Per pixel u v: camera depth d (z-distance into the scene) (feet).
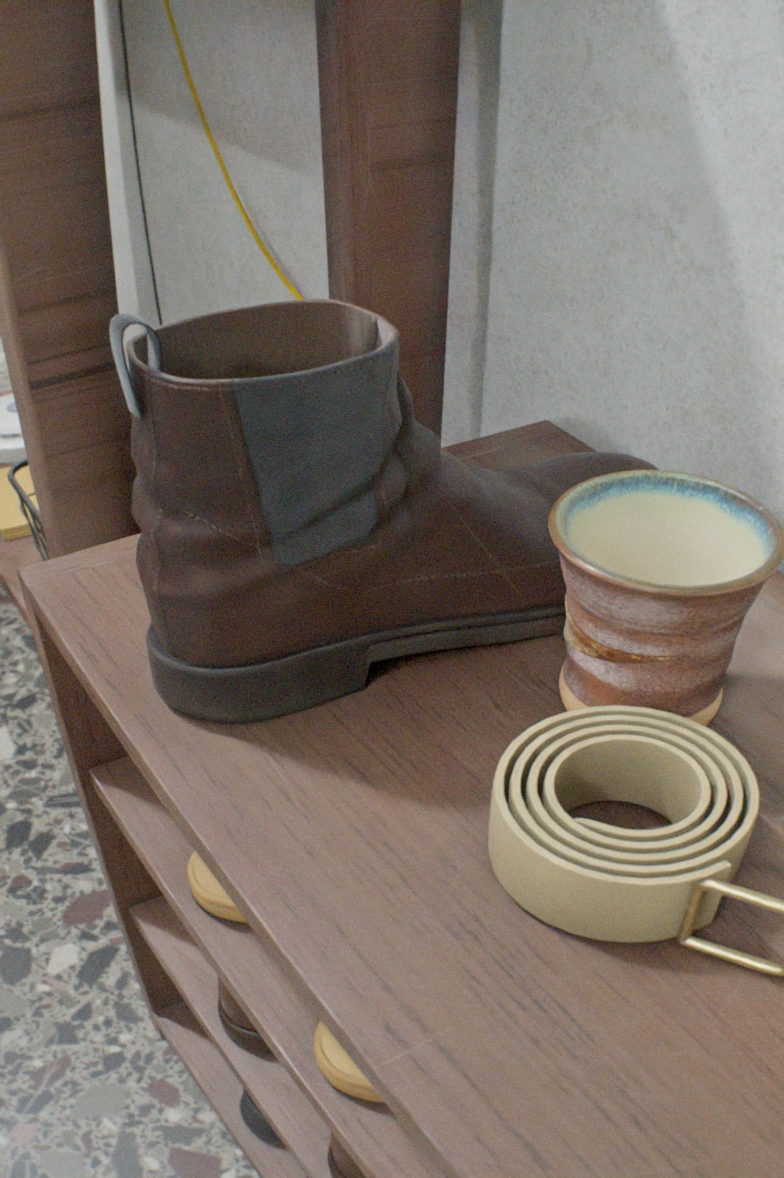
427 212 2.045
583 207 1.981
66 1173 2.391
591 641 1.439
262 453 1.312
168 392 1.250
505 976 1.232
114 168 3.853
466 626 1.620
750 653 1.670
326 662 1.535
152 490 1.352
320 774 1.480
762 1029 1.166
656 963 1.242
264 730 1.543
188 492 1.323
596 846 1.243
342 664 1.552
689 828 1.260
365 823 1.414
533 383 2.305
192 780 1.468
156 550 1.402
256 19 2.672
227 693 1.506
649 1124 1.078
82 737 2.028
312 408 1.305
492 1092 1.113
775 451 1.820
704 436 1.949
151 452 1.328
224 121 3.020
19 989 2.810
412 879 1.343
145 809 1.997
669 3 1.618
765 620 1.731
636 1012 1.190
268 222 3.017
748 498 1.459
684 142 1.721
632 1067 1.134
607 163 1.885
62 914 3.015
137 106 3.494
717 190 1.707
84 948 2.927
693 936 1.256
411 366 2.237
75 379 1.900
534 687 1.613
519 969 1.239
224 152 3.087
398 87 1.864
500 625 1.649
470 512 1.553
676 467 2.039
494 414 2.462
